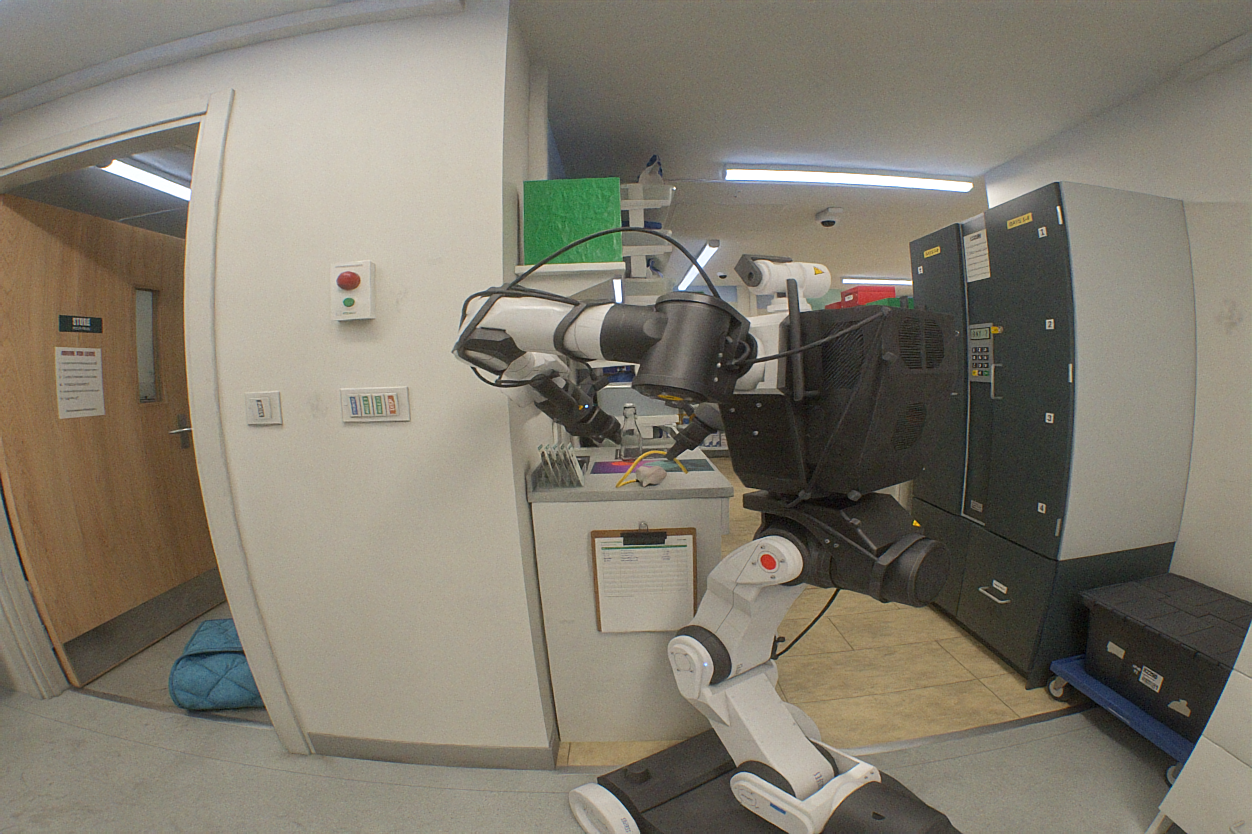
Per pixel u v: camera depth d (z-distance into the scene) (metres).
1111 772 0.962
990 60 1.266
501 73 1.064
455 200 1.094
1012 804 0.941
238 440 1.134
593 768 1.245
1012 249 1.514
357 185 1.083
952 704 1.419
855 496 0.684
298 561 1.167
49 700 1.201
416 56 1.052
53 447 1.421
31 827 0.668
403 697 1.210
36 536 1.306
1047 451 1.431
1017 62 1.252
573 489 1.308
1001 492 1.652
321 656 1.194
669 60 1.403
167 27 0.907
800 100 1.660
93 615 1.468
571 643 1.331
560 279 1.283
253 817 0.924
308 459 1.143
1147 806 0.806
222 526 1.138
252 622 1.165
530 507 1.333
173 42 0.971
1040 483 1.460
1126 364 1.322
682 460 1.670
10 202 1.171
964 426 1.886
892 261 4.683
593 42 1.290
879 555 0.701
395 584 1.177
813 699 1.542
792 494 0.780
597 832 0.969
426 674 1.204
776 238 3.865
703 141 2.058
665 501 1.297
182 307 2.080
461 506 1.161
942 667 1.647
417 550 1.170
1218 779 0.606
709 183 2.573
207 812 0.904
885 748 1.250
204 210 1.061
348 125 1.066
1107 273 1.294
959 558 1.886
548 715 1.291
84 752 1.005
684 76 1.506
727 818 0.891
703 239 3.901
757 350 0.717
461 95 1.067
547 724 1.261
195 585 2.040
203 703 1.321
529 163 1.413
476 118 1.074
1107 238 1.283
